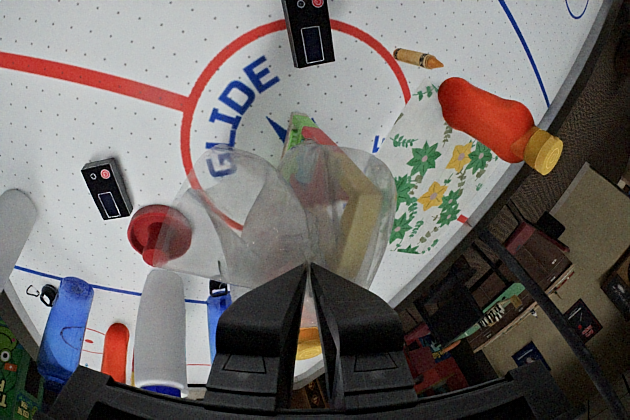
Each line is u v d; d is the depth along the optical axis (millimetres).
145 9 165
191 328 527
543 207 2717
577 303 2296
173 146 270
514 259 518
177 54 207
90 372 50
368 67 278
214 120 268
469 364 3403
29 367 944
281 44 235
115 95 207
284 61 249
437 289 1742
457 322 1475
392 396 53
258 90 262
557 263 2405
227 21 203
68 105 188
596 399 1484
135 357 263
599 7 243
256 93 263
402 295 707
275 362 63
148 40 186
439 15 247
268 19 213
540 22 269
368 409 51
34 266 283
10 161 182
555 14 258
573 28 282
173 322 318
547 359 2435
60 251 290
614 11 223
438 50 282
